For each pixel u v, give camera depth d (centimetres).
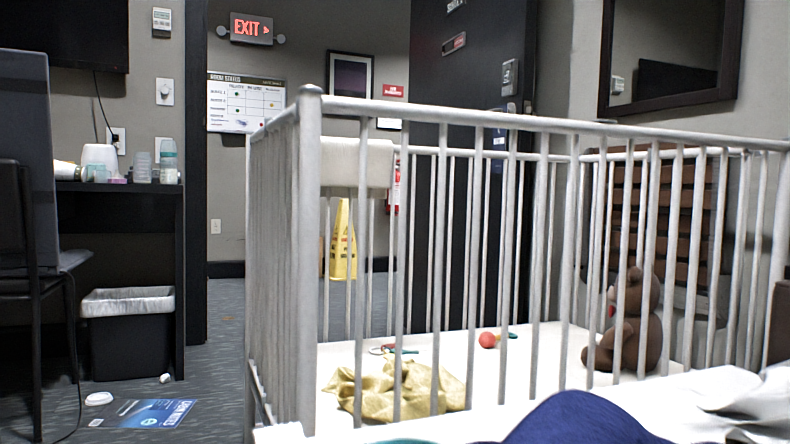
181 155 229.8
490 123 72.7
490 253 190.8
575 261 165.4
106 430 154.0
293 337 72.2
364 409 83.2
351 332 265.5
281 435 36.4
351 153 126.0
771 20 115.9
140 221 223.5
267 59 405.5
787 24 112.8
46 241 150.2
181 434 153.0
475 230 73.6
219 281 392.8
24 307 211.2
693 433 61.8
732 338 97.8
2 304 208.2
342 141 125.6
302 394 64.9
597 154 159.8
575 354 124.4
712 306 95.2
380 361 115.5
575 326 150.2
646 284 87.9
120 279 224.2
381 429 61.0
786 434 61.3
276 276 87.9
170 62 225.0
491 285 190.1
